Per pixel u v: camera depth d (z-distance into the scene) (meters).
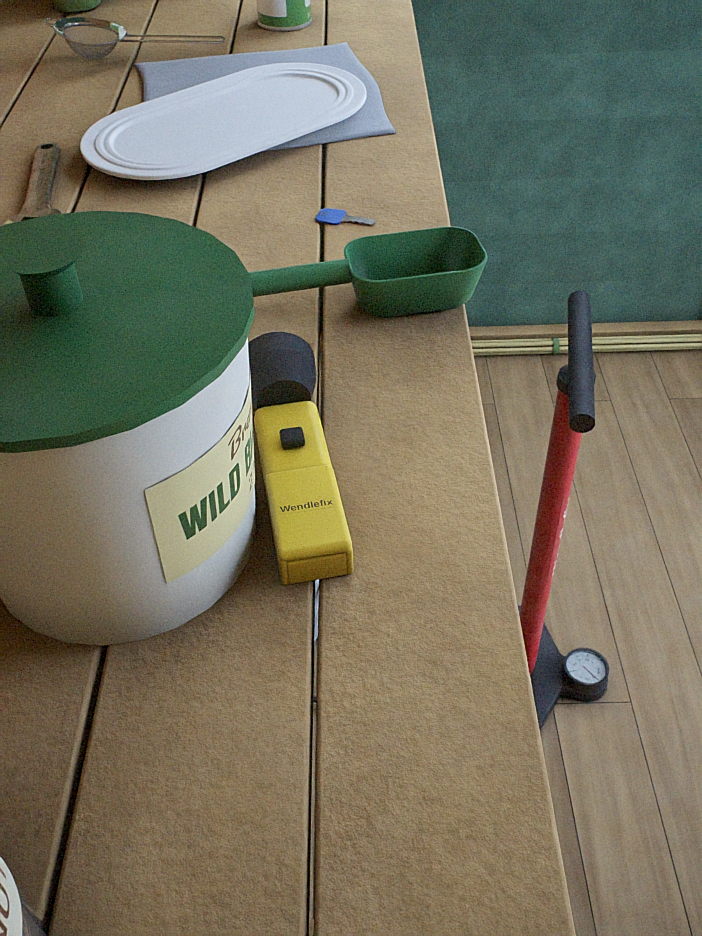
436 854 0.394
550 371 1.980
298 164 0.850
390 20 1.112
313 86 0.946
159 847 0.399
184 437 0.397
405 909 0.378
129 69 1.032
